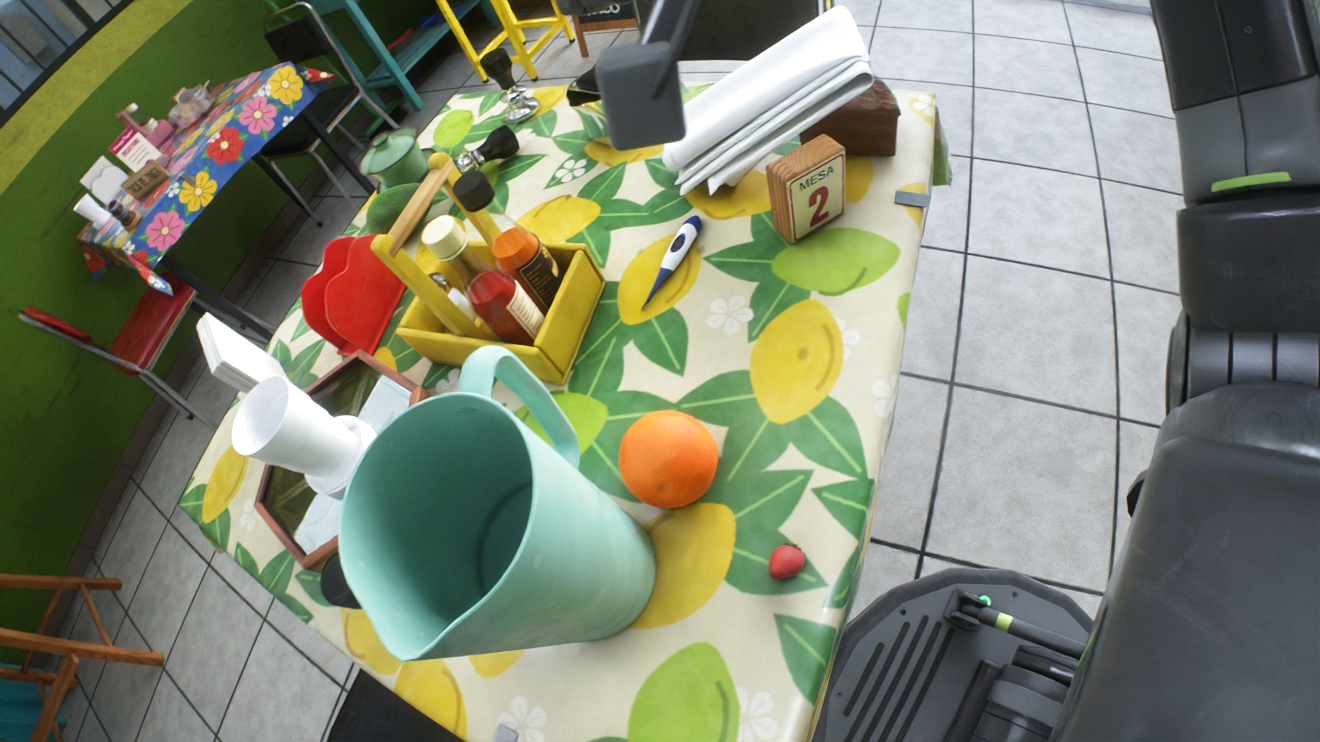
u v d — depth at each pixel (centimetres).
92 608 125.4
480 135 77.1
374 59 250.6
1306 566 10.9
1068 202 131.8
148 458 178.9
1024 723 54.8
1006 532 98.1
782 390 44.4
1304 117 14.8
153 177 123.0
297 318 67.1
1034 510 98.4
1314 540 11.0
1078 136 142.4
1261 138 16.7
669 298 52.0
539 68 238.4
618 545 31.7
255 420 39.0
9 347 127.8
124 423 173.3
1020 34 173.4
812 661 33.8
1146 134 136.6
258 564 48.6
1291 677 9.7
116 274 162.0
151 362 138.2
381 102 258.0
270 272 215.6
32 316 108.9
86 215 125.5
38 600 139.9
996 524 99.4
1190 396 20.0
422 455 29.0
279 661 120.9
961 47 175.8
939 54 176.1
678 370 47.8
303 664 119.1
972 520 101.2
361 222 74.3
